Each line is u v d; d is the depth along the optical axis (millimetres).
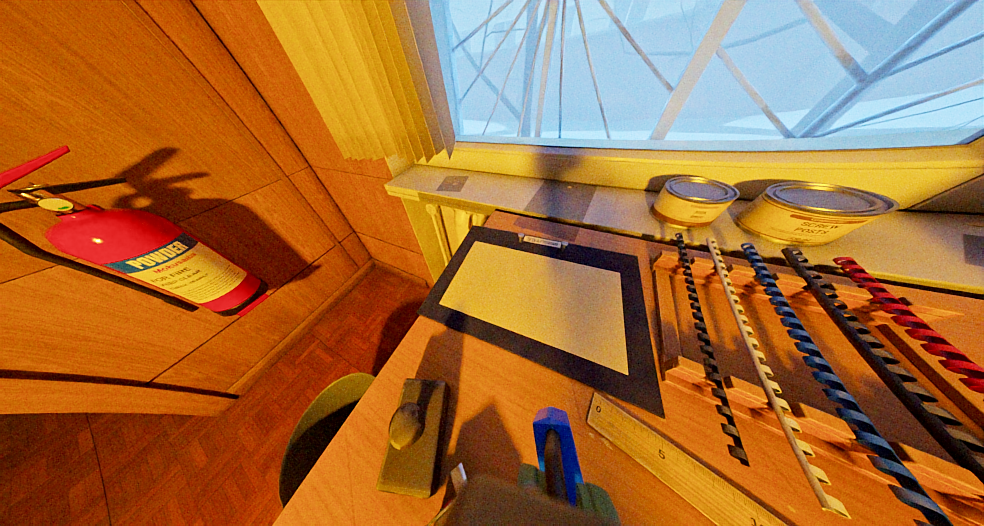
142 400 733
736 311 251
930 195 352
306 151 879
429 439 199
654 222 412
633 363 247
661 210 402
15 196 477
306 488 211
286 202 907
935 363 229
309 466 596
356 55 358
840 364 236
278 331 1018
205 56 658
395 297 1225
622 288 316
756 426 208
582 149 514
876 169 352
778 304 258
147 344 711
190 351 791
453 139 479
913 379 203
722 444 201
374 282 1329
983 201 344
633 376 238
